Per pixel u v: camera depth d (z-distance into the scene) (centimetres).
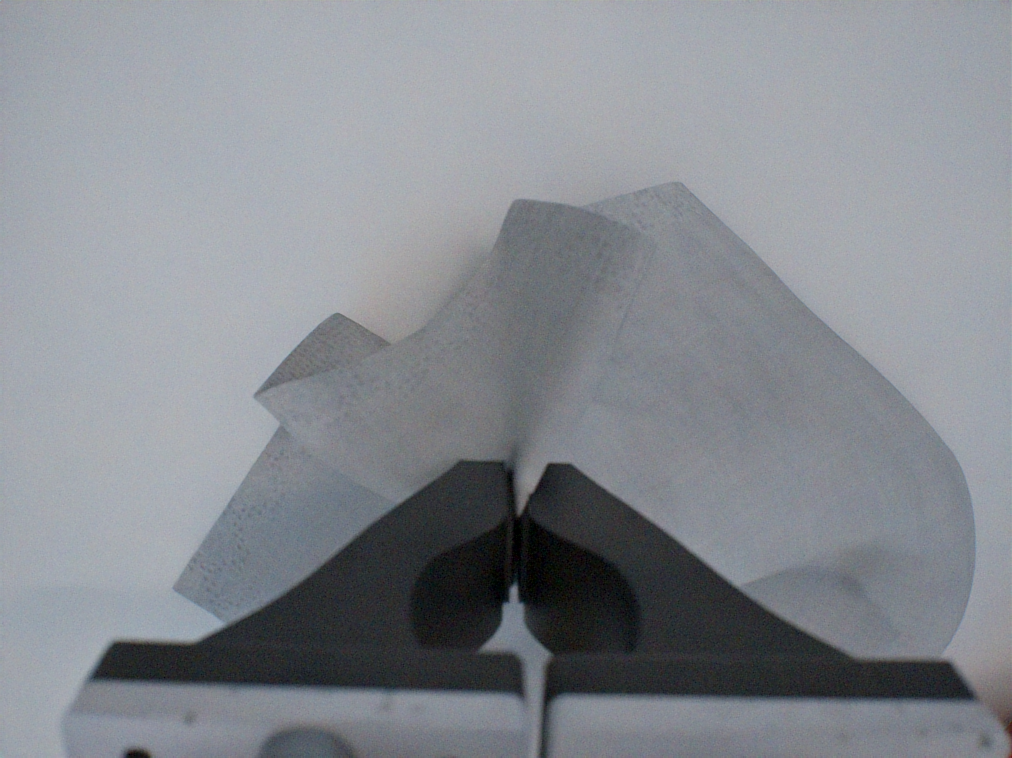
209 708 7.5
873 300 25.0
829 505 18.8
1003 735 7.4
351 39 24.1
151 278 23.3
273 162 23.8
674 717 7.5
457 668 8.1
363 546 11.9
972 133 25.5
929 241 25.2
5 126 23.2
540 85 24.5
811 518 18.7
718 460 18.4
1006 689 24.8
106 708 7.4
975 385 25.1
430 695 7.7
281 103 23.8
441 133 24.2
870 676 8.1
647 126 24.7
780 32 25.1
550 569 12.7
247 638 9.8
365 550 11.8
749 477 18.4
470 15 24.4
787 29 25.1
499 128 24.3
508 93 24.4
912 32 25.5
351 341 20.9
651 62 24.8
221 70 23.8
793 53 25.1
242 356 23.5
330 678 7.9
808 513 18.6
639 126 24.6
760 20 25.1
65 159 23.3
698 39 24.9
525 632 23.6
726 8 25.0
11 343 23.0
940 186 25.3
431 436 16.2
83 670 22.7
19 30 23.4
